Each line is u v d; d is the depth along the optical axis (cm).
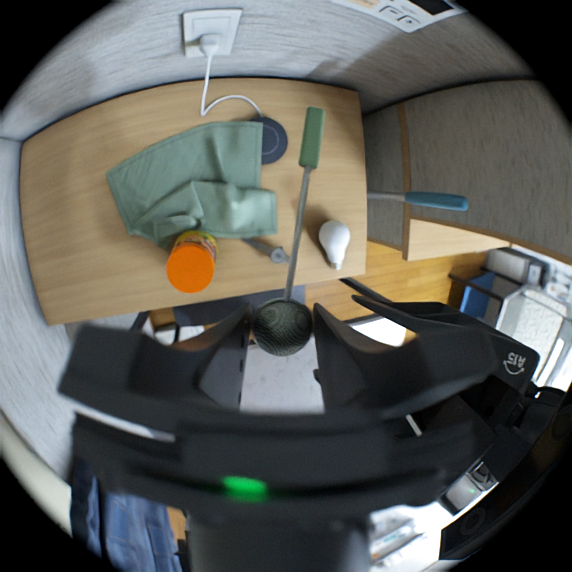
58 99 16.3
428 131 36.8
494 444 6.7
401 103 40.4
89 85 18.4
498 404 8.6
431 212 43.4
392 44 19.1
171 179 35.3
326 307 159.2
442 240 56.2
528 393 9.4
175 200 35.9
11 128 12.0
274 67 30.5
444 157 35.5
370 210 64.8
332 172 43.4
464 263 197.6
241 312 12.3
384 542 140.8
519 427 9.7
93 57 12.1
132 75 22.1
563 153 10.0
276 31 19.0
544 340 126.6
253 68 30.2
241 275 45.1
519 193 22.0
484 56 11.6
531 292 146.6
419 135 39.6
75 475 22.6
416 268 174.8
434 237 54.8
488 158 25.8
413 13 9.2
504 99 16.3
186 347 6.8
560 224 15.2
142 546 21.4
